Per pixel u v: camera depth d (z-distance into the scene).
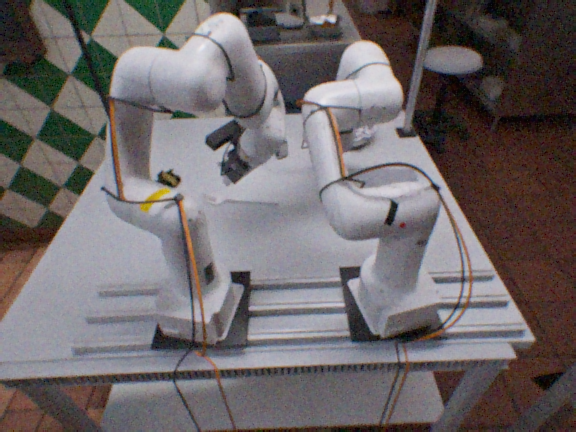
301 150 1.226
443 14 3.739
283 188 1.075
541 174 2.356
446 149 2.610
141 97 0.546
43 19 1.316
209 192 1.072
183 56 0.501
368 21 5.047
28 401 1.405
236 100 0.616
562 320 1.586
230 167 0.799
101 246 0.922
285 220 0.972
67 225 0.985
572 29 2.269
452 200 1.010
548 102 2.579
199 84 0.493
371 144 1.240
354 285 0.769
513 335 0.709
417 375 1.196
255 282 0.797
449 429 1.034
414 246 0.590
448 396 1.367
